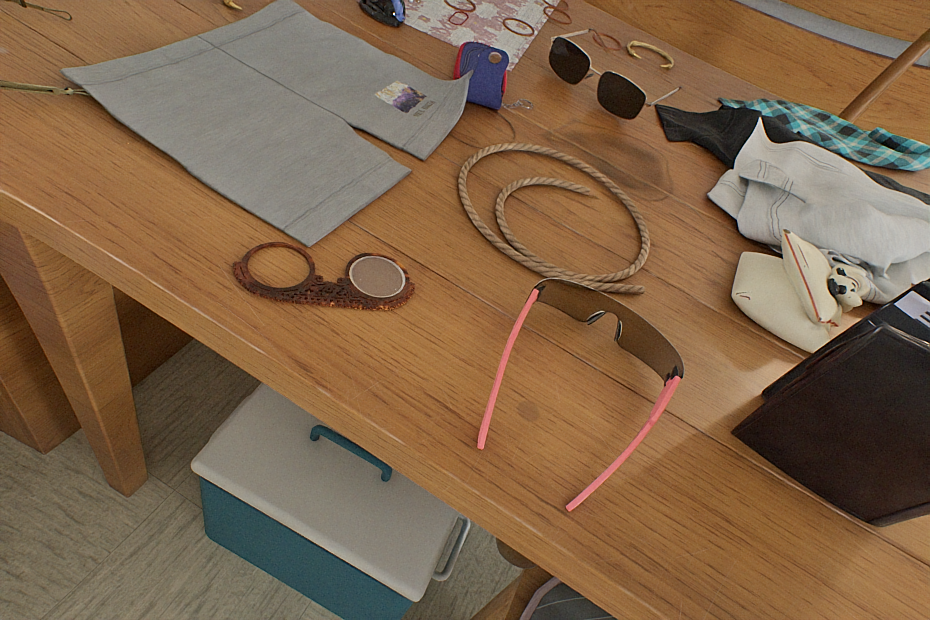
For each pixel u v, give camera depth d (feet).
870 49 3.930
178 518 3.175
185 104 1.509
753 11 3.914
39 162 1.280
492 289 1.414
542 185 1.767
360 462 2.761
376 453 1.150
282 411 2.820
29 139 1.315
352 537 2.532
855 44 3.941
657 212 1.845
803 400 1.161
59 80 1.465
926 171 2.573
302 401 1.165
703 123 2.330
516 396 1.223
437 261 1.424
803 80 3.994
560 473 1.133
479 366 1.248
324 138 1.594
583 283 1.490
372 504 2.648
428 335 1.264
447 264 1.427
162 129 1.423
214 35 1.769
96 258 1.209
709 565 1.096
